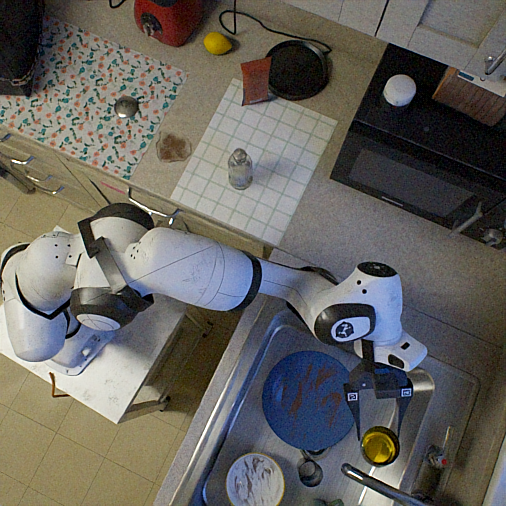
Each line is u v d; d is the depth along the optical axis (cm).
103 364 131.8
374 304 84.2
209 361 208.3
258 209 127.6
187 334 189.2
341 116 133.8
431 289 122.3
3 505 195.6
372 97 104.9
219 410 115.5
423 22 80.1
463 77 93.6
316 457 129.9
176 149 131.9
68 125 133.8
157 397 183.7
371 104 104.6
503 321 120.2
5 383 206.8
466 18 75.8
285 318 130.7
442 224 123.5
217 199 128.3
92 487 196.9
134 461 199.1
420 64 106.8
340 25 130.1
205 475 123.3
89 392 130.1
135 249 74.4
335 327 82.7
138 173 130.4
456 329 119.9
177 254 71.7
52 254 77.4
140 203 139.7
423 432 114.1
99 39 140.2
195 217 142.6
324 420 131.8
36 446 200.8
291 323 136.1
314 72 135.3
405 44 85.0
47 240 78.3
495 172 100.6
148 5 129.2
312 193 128.6
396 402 99.4
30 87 134.9
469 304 121.3
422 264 123.8
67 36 140.5
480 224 115.0
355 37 131.6
